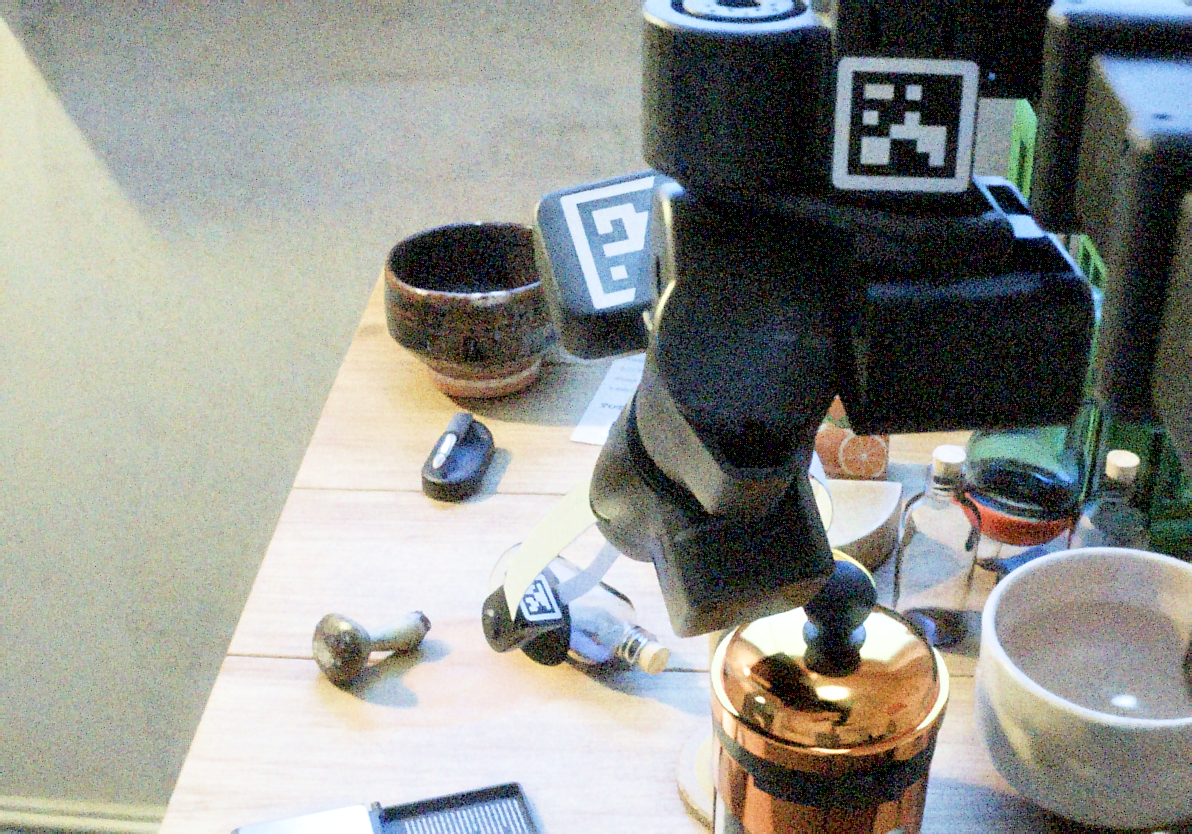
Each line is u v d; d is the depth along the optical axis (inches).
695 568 16.52
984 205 13.96
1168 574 27.70
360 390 40.54
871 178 13.81
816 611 19.74
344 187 47.33
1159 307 9.71
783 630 20.53
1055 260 14.07
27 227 48.50
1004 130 45.26
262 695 30.29
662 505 16.82
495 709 29.94
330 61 45.37
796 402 14.25
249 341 50.13
